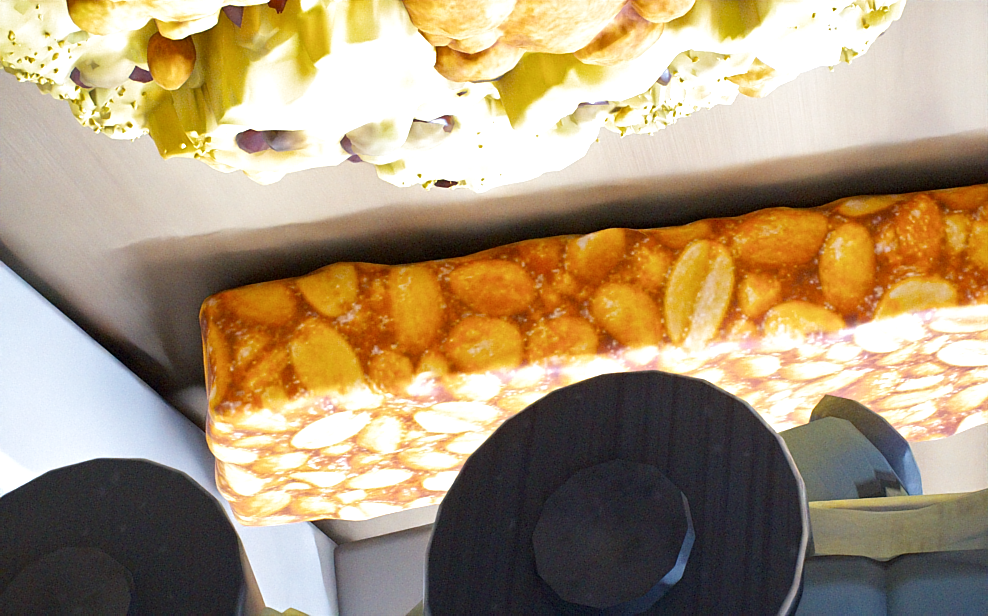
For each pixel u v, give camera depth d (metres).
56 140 0.231
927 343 0.272
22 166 0.235
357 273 0.263
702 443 0.096
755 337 0.264
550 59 0.191
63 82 0.188
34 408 0.242
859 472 0.144
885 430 0.148
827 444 0.146
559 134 0.211
